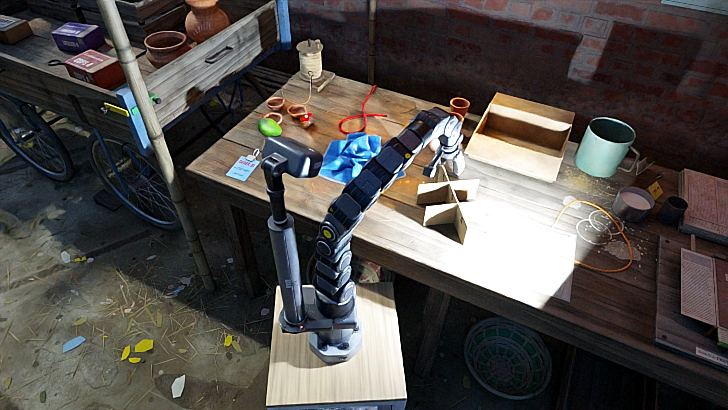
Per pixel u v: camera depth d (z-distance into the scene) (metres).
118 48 1.272
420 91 3.048
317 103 1.881
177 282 2.173
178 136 2.969
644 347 1.141
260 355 1.924
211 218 2.467
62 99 1.763
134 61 1.314
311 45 1.904
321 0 2.951
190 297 2.116
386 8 2.786
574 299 1.237
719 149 2.436
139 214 2.412
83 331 1.985
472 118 1.827
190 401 1.784
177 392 1.805
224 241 2.357
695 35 2.166
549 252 1.340
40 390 1.803
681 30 2.178
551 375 1.767
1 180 2.644
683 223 1.401
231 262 2.259
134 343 1.951
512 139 1.729
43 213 2.469
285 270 1.000
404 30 2.823
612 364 1.894
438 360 1.924
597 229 1.418
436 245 1.360
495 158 1.495
